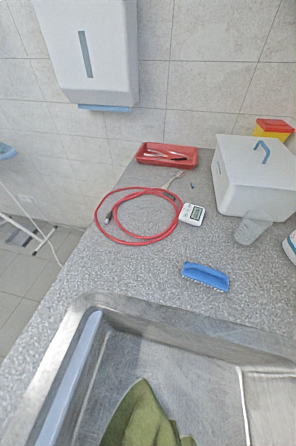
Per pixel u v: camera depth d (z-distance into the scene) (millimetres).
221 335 260
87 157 950
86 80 560
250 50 509
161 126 733
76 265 345
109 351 383
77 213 1405
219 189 464
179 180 570
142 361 371
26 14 566
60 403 230
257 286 315
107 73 532
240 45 507
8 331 989
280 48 493
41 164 1076
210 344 297
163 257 359
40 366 234
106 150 887
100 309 305
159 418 297
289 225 425
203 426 307
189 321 273
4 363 237
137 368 362
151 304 291
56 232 1525
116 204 460
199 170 618
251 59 523
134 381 348
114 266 343
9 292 1148
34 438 202
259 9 451
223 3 458
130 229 414
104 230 412
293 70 520
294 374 242
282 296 303
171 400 330
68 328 266
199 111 658
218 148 538
